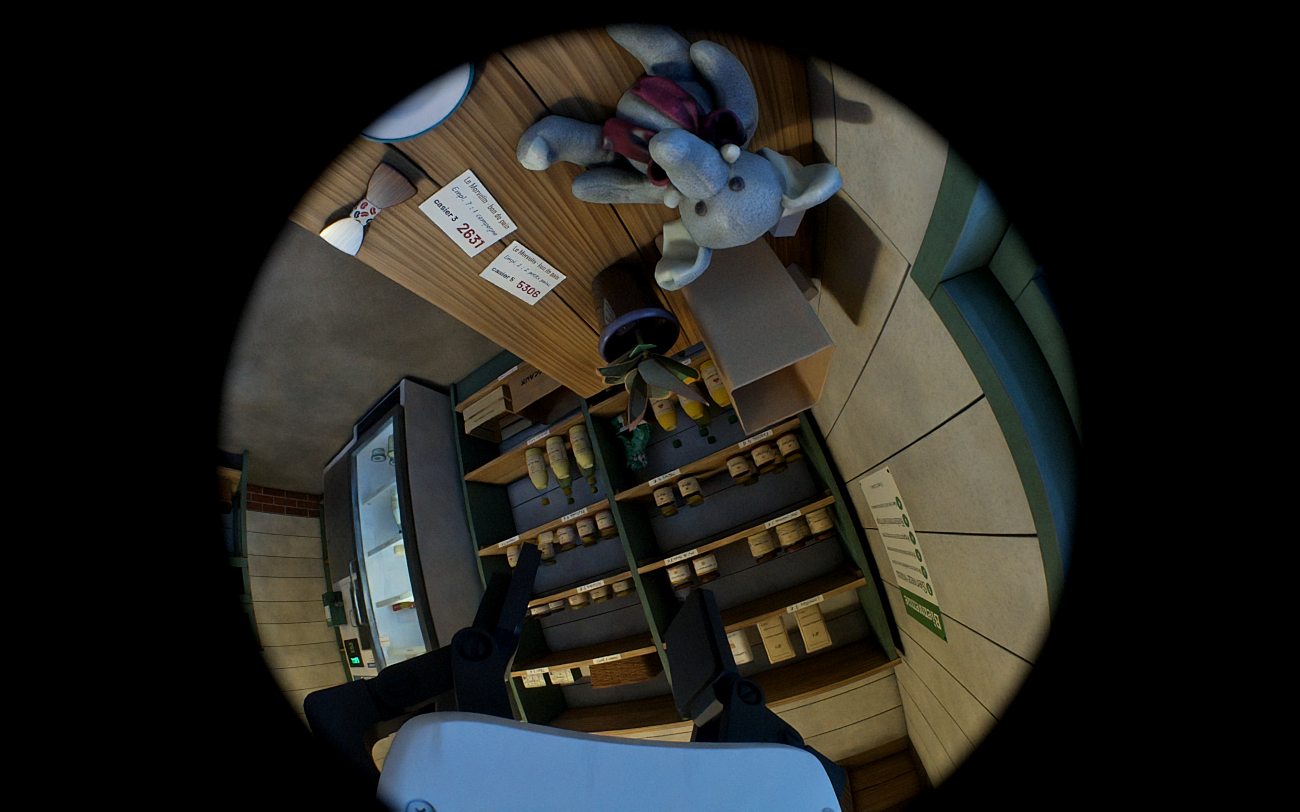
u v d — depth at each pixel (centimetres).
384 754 181.6
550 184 32.8
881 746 111.5
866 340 53.9
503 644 8.6
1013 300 22.9
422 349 156.4
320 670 174.5
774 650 116.4
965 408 35.5
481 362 184.1
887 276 37.9
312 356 123.0
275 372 115.5
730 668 10.1
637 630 161.5
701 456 165.4
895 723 112.2
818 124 30.2
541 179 31.8
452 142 23.6
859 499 102.0
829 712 124.6
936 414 40.9
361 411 175.9
